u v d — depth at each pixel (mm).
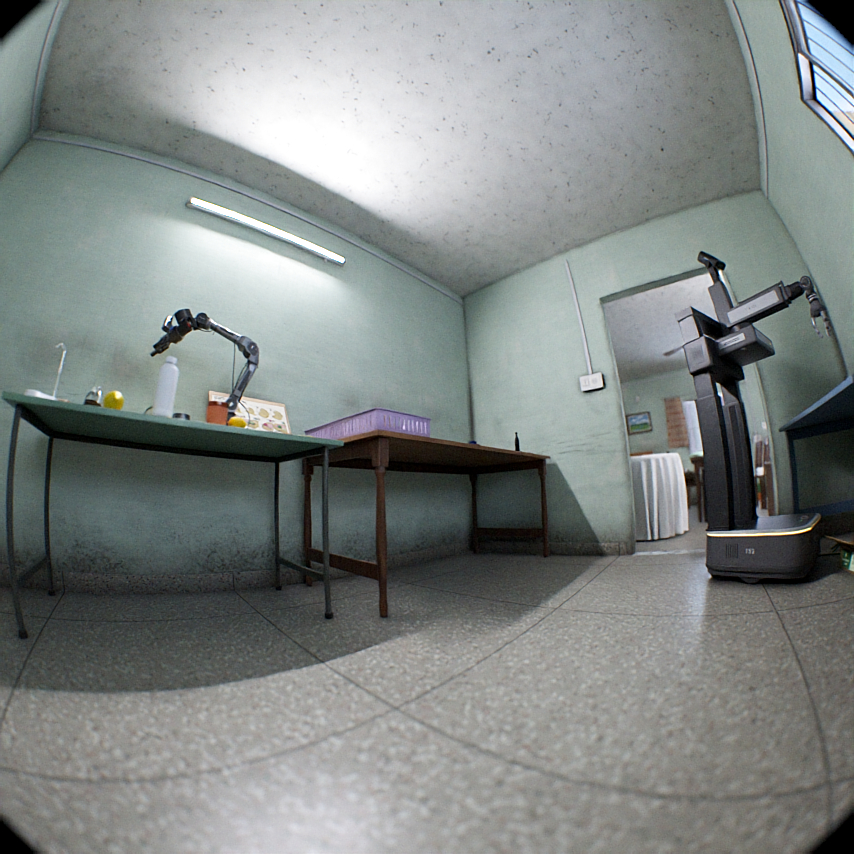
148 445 1270
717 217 1711
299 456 1549
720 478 1203
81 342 1097
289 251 2064
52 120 596
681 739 337
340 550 2032
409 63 1103
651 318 3756
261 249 1905
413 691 705
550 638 972
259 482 1739
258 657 825
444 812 297
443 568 2273
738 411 1360
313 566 1869
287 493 1851
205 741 392
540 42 906
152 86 827
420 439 1555
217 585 1446
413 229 2509
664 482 2568
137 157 1209
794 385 1367
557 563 2155
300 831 231
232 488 1621
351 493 2169
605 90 1124
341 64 1072
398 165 1854
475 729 531
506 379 3035
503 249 2752
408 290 2905
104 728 295
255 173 1753
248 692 620
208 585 1412
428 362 2939
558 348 2698
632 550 2071
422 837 243
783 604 662
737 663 495
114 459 1194
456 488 2943
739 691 390
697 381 1351
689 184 1647
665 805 199
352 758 434
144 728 357
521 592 1564
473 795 334
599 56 906
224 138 1401
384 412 1482
